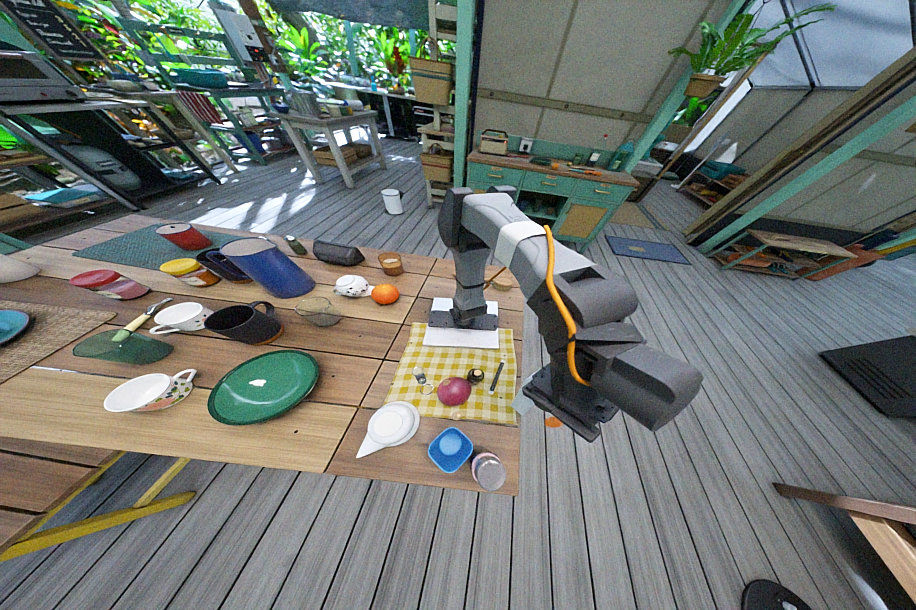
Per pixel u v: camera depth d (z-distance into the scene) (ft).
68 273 2.042
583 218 6.299
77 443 1.249
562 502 2.944
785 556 2.824
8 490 1.636
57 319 1.719
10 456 1.759
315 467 1.293
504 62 5.060
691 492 3.182
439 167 6.848
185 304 1.791
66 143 5.495
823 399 4.540
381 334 1.968
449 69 4.933
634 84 5.123
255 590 2.208
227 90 7.862
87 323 1.724
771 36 9.699
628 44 4.630
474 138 6.469
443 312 2.123
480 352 1.955
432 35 4.748
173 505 2.420
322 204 7.862
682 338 5.291
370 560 2.421
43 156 4.897
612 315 0.587
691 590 2.534
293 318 1.980
